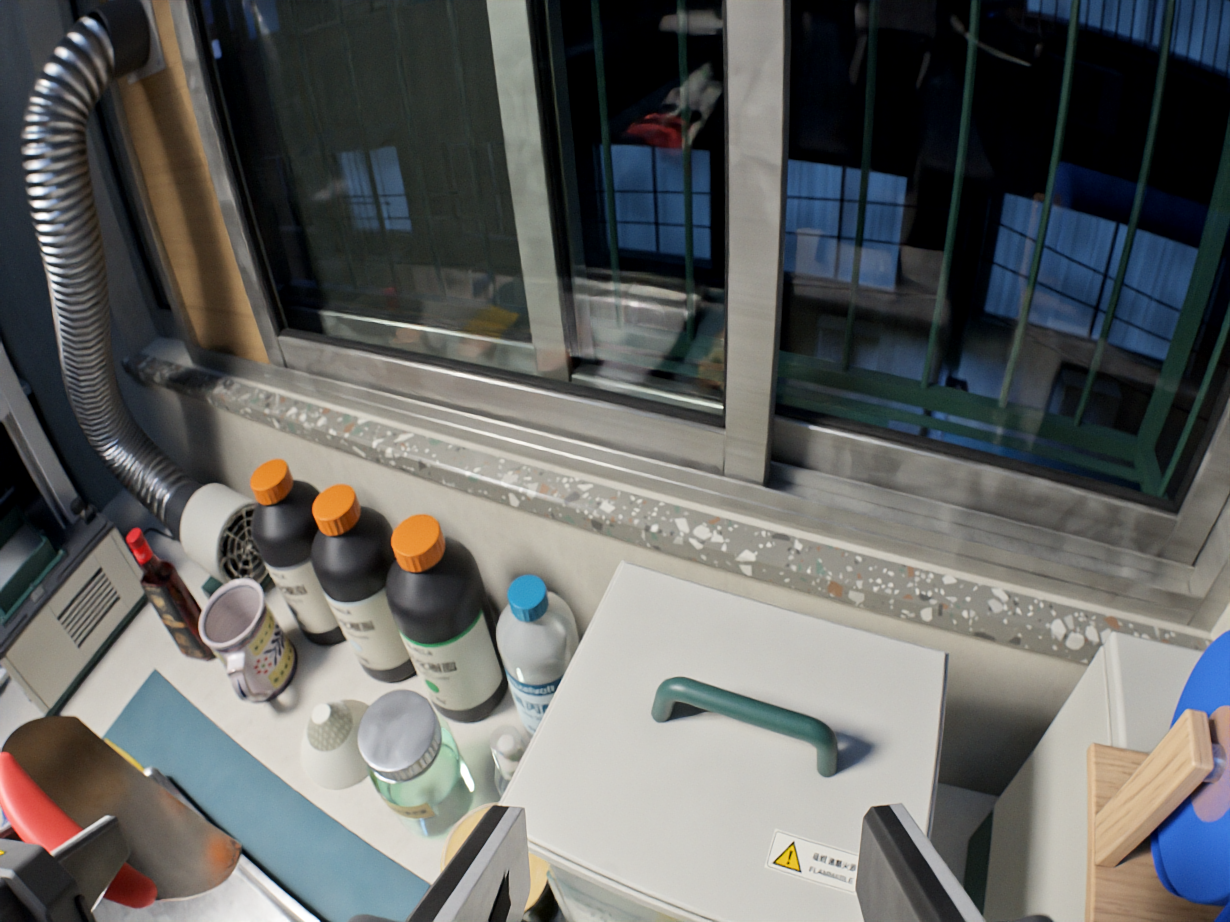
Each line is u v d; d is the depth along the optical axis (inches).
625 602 14.80
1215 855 5.74
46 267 19.77
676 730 12.37
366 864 20.18
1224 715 6.63
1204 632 14.27
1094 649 15.07
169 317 33.15
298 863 20.07
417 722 19.53
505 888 4.39
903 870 3.71
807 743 11.83
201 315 29.04
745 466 19.40
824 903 9.55
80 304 21.40
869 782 11.04
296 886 19.41
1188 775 6.30
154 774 21.47
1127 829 7.50
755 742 11.99
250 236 24.00
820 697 12.51
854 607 18.96
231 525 28.51
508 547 24.99
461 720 24.22
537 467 22.68
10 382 22.74
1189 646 14.07
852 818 10.59
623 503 21.05
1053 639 15.59
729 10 12.53
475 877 3.91
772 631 13.82
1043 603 16.28
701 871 10.28
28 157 16.86
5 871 5.89
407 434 24.74
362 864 20.17
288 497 24.18
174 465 31.02
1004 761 19.83
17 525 26.95
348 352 24.90
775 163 14.10
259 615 24.09
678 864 10.42
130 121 23.40
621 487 21.65
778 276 15.70
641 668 13.49
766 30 12.46
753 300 16.32
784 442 19.76
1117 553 15.88
